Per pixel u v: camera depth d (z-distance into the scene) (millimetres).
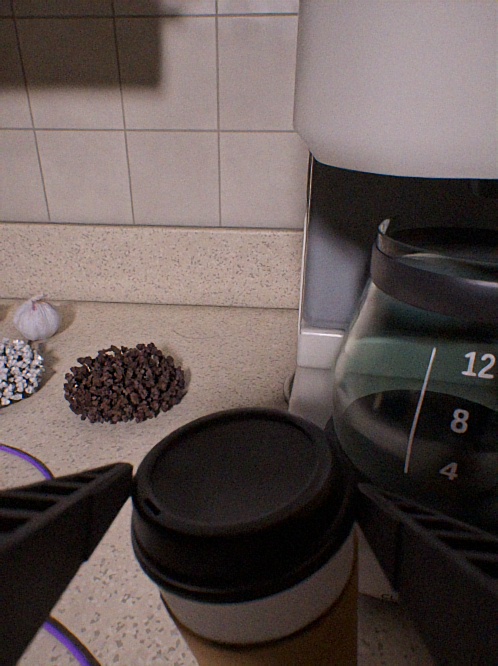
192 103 527
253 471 132
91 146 557
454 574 76
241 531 110
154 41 506
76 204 588
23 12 506
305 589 115
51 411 403
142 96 529
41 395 426
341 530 119
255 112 525
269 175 552
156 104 531
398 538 101
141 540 125
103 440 368
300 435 143
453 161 158
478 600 69
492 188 218
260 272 589
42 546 78
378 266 236
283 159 543
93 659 223
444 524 104
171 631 235
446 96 145
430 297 210
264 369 468
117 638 232
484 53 139
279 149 539
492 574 80
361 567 236
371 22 149
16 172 578
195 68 513
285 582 110
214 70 512
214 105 526
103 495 109
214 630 121
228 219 578
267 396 425
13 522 81
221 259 587
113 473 122
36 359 448
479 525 239
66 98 538
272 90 515
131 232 583
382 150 163
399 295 224
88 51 516
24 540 71
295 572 111
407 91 148
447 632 77
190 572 113
